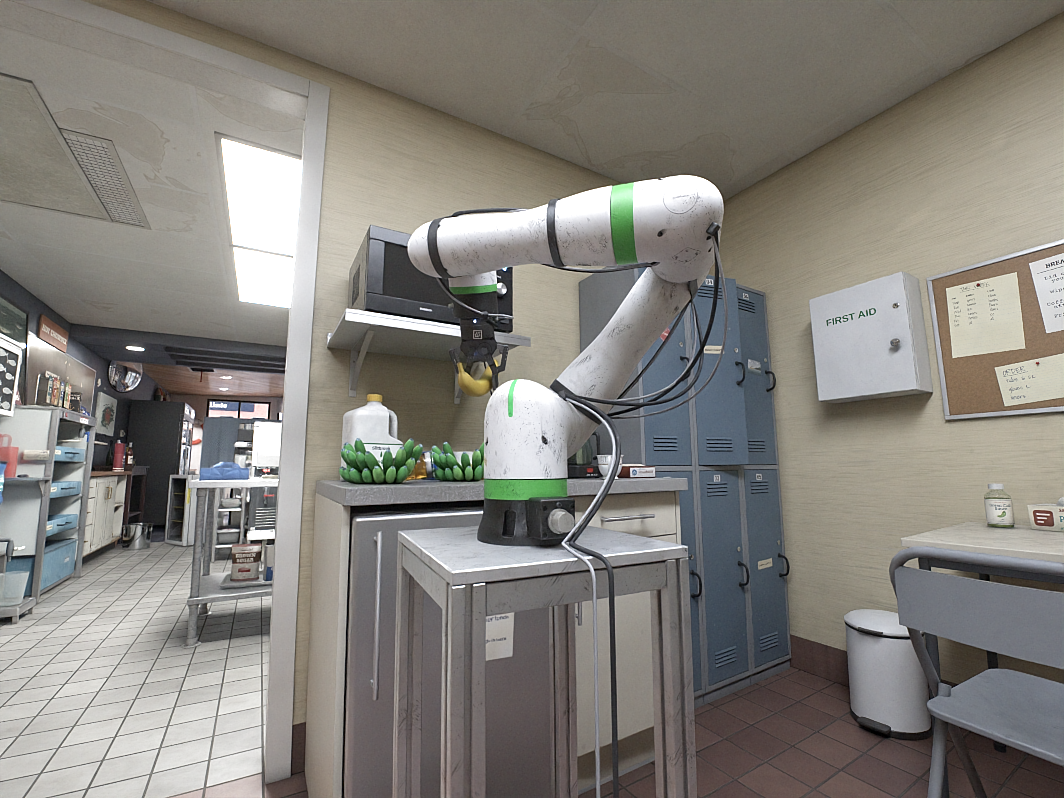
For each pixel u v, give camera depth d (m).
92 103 1.825
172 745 1.510
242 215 2.689
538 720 1.150
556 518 0.621
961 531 1.363
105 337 4.800
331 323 1.601
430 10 1.486
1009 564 0.756
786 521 2.183
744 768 1.397
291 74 1.615
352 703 0.942
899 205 1.847
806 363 2.148
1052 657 0.702
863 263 1.957
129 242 3.000
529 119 1.981
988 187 1.602
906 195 1.827
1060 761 0.717
